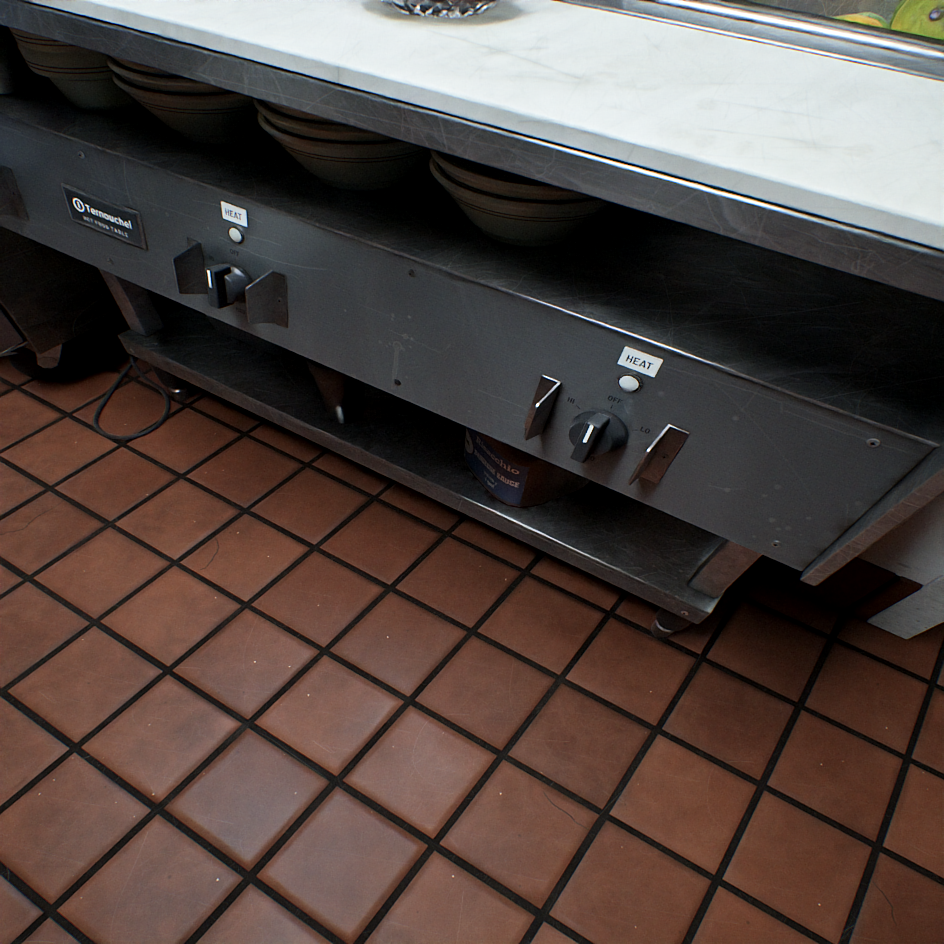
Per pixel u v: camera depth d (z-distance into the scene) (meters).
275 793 0.854
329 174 0.506
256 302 0.560
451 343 0.506
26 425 1.265
